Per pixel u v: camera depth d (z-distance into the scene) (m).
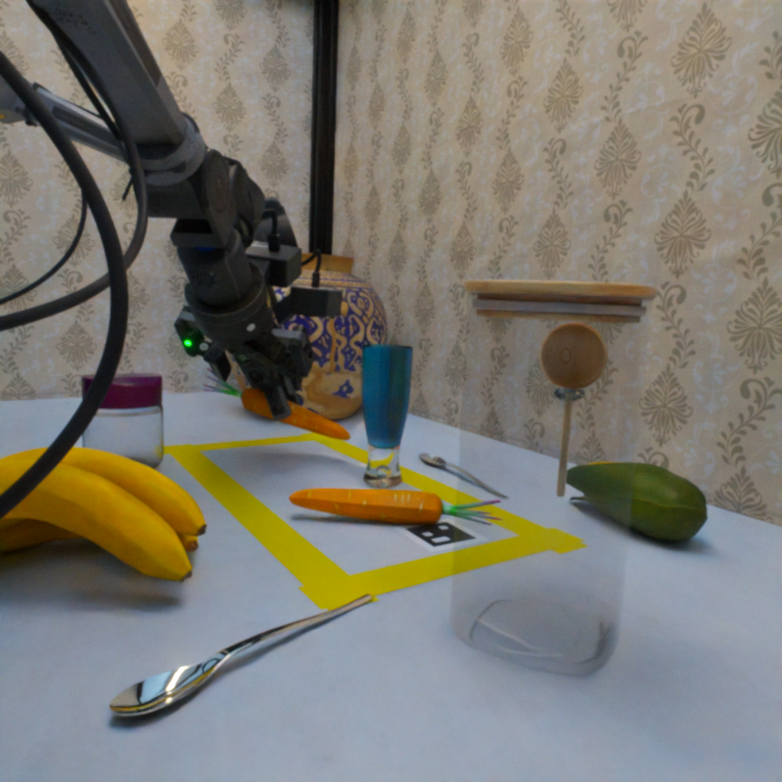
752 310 0.631
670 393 0.710
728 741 0.301
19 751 0.276
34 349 1.130
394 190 1.166
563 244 0.832
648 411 0.735
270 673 0.341
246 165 1.293
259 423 1.009
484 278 0.966
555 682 0.343
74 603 0.407
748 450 0.640
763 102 0.614
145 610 0.402
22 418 0.972
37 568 0.456
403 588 0.448
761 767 0.285
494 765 0.279
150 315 1.230
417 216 1.108
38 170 1.097
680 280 0.695
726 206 0.649
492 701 0.324
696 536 0.578
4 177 1.071
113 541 0.391
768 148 0.612
